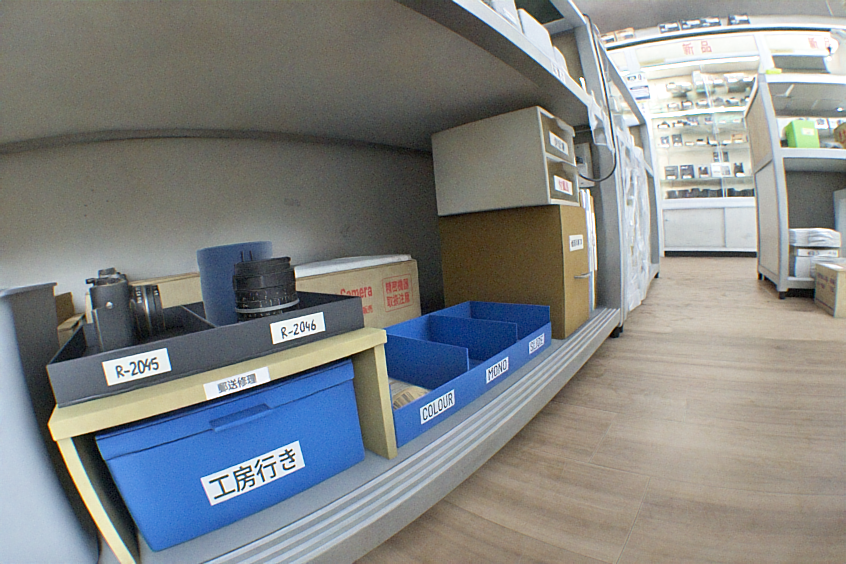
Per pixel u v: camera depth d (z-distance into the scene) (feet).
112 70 0.964
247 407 0.812
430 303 3.802
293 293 1.055
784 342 1.863
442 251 2.754
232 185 2.246
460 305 2.410
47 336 0.619
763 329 2.251
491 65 1.685
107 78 1.001
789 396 1.207
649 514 0.900
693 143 8.246
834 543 0.323
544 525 0.997
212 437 0.735
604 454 1.328
